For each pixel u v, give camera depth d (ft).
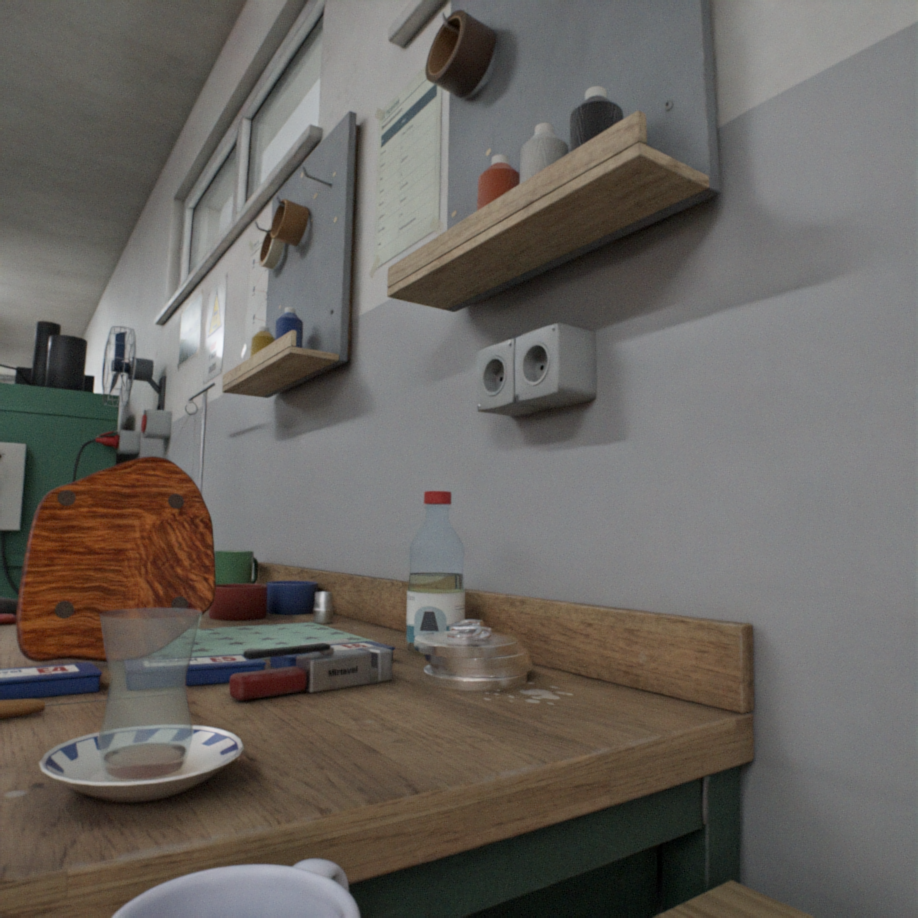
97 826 1.030
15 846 0.948
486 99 2.911
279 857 1.063
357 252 4.121
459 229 2.462
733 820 1.759
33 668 1.906
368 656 2.084
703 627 1.879
